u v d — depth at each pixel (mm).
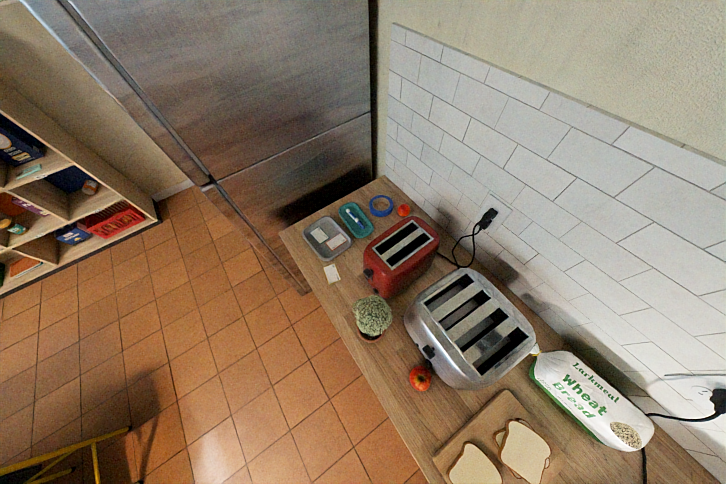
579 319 642
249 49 566
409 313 657
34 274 1967
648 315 494
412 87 704
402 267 670
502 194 638
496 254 780
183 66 523
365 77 788
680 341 470
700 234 371
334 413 1423
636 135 372
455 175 747
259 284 1887
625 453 585
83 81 1613
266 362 1592
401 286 762
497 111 533
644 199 404
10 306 1929
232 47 546
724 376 436
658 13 308
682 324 453
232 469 1322
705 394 476
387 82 803
